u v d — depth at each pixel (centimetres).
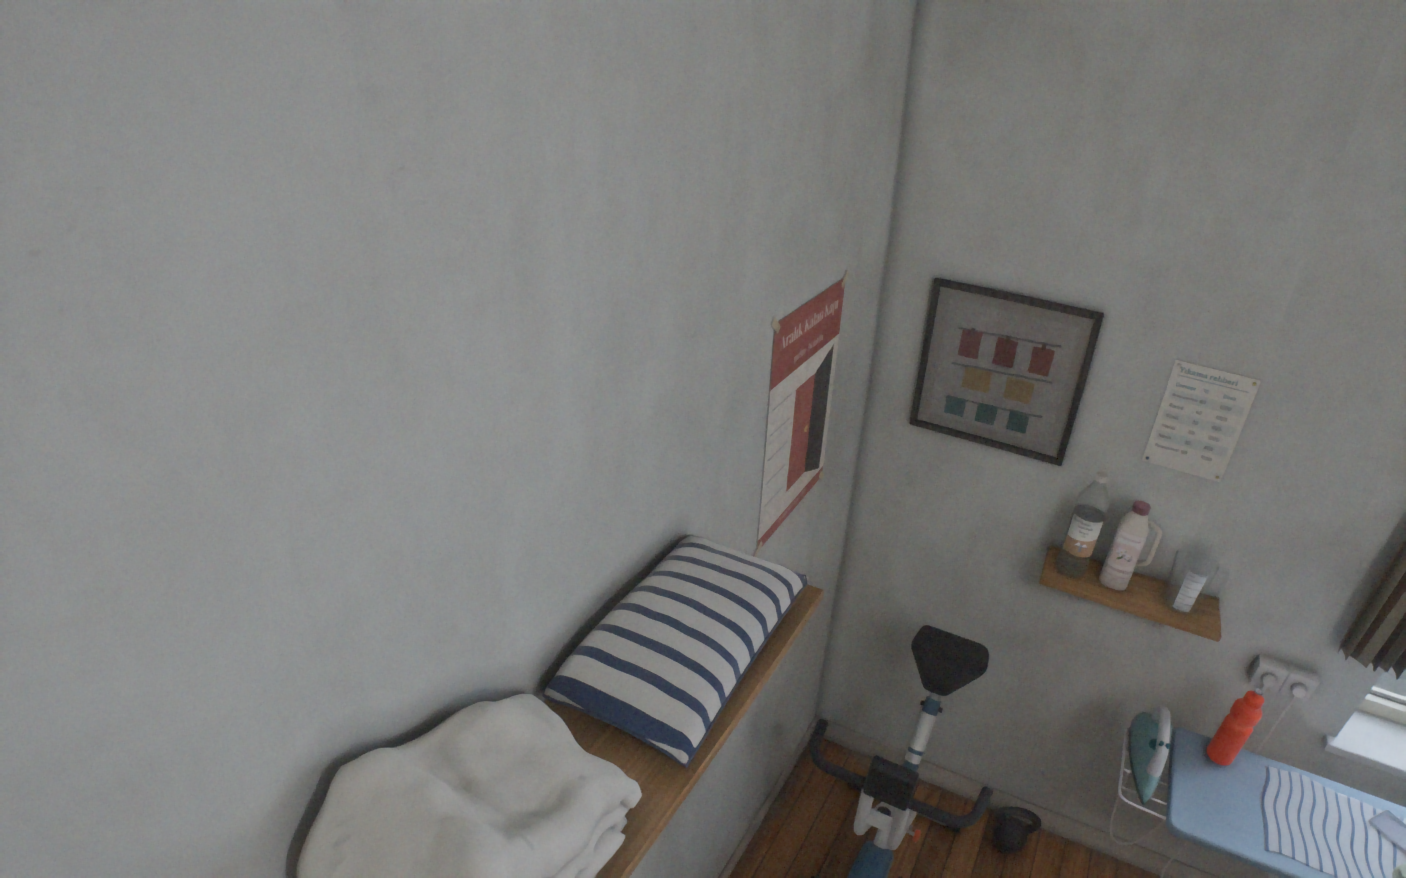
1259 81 142.4
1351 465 163.7
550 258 83.6
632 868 87.1
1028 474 209.9
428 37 60.3
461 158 68.0
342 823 68.4
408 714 83.0
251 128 49.6
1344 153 140.0
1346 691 185.7
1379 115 134.4
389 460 71.0
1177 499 190.2
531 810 76.5
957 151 182.2
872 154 170.7
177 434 51.3
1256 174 150.1
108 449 47.0
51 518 44.7
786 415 166.1
